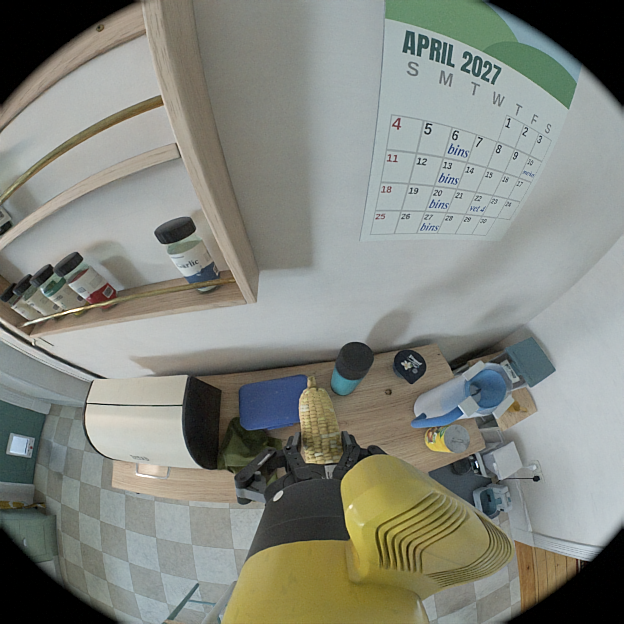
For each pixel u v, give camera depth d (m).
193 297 0.235
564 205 0.200
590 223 0.227
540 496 0.490
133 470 0.374
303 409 0.220
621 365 0.288
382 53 0.075
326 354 0.618
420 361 0.536
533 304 0.574
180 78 0.054
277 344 0.505
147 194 0.158
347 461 0.130
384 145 0.152
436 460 0.401
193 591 0.385
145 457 0.331
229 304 0.232
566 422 0.500
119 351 0.427
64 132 0.068
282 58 0.080
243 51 0.070
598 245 0.293
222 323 0.387
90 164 0.108
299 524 0.055
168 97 0.060
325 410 0.213
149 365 0.525
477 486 0.825
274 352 0.548
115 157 0.114
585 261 0.361
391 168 0.174
